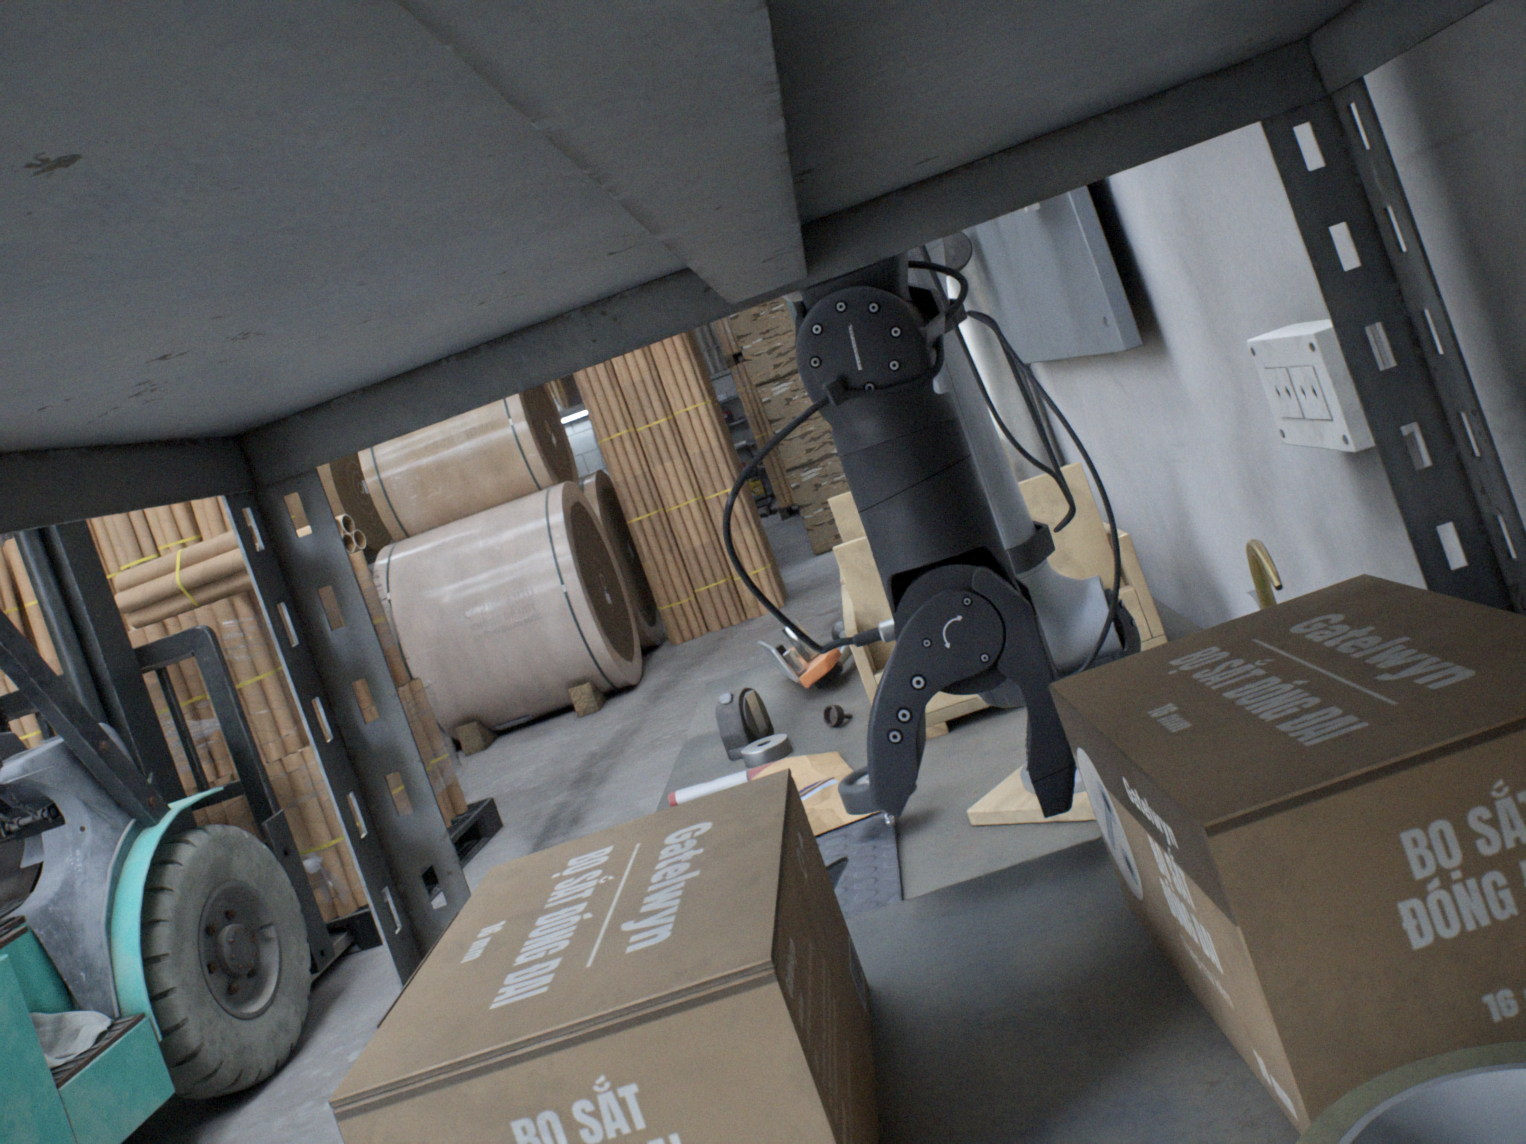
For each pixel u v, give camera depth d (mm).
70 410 459
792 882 483
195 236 303
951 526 679
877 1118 483
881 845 1057
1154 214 1126
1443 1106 320
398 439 7940
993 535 692
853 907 953
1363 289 647
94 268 299
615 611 7787
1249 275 949
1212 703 479
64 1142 2853
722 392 19501
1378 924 379
